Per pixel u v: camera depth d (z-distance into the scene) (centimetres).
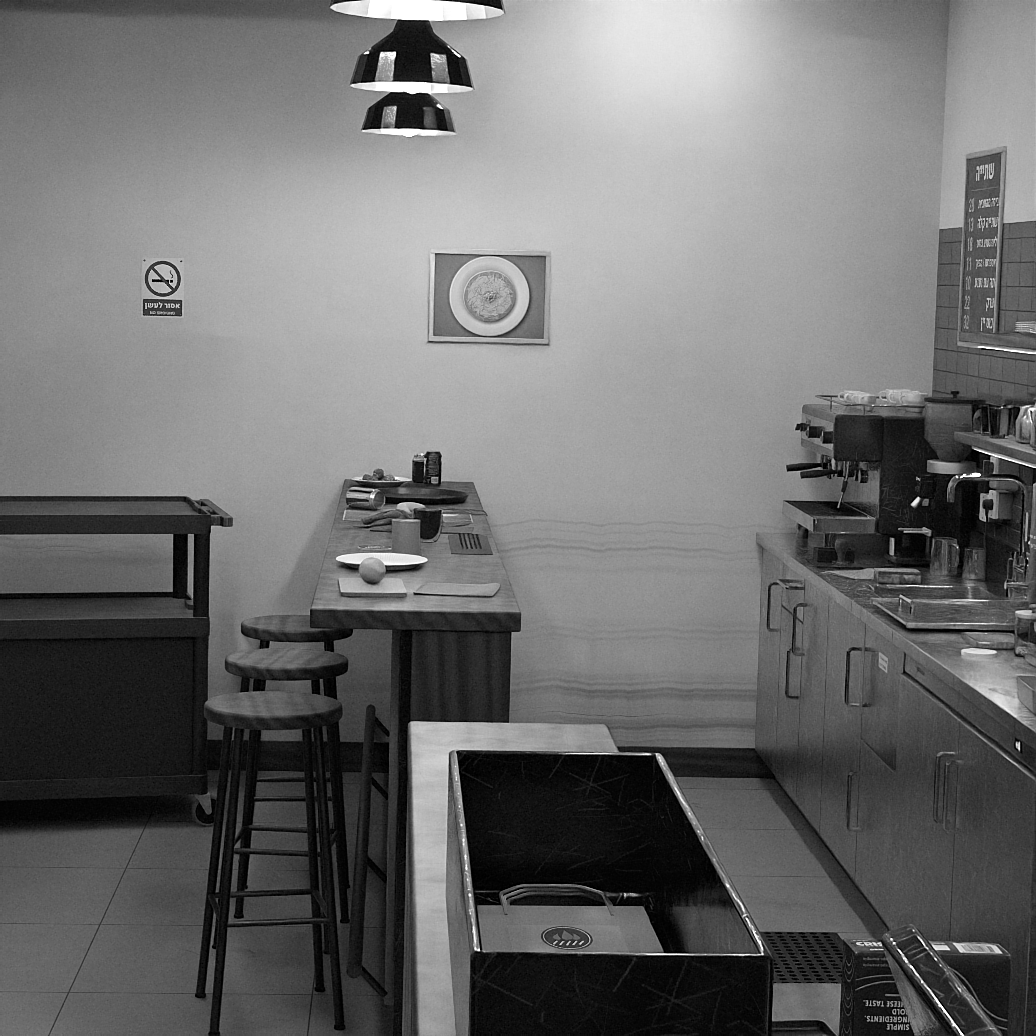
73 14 796.5
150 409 812.1
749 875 697.8
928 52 813.1
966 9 786.9
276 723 532.8
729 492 826.0
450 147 807.9
